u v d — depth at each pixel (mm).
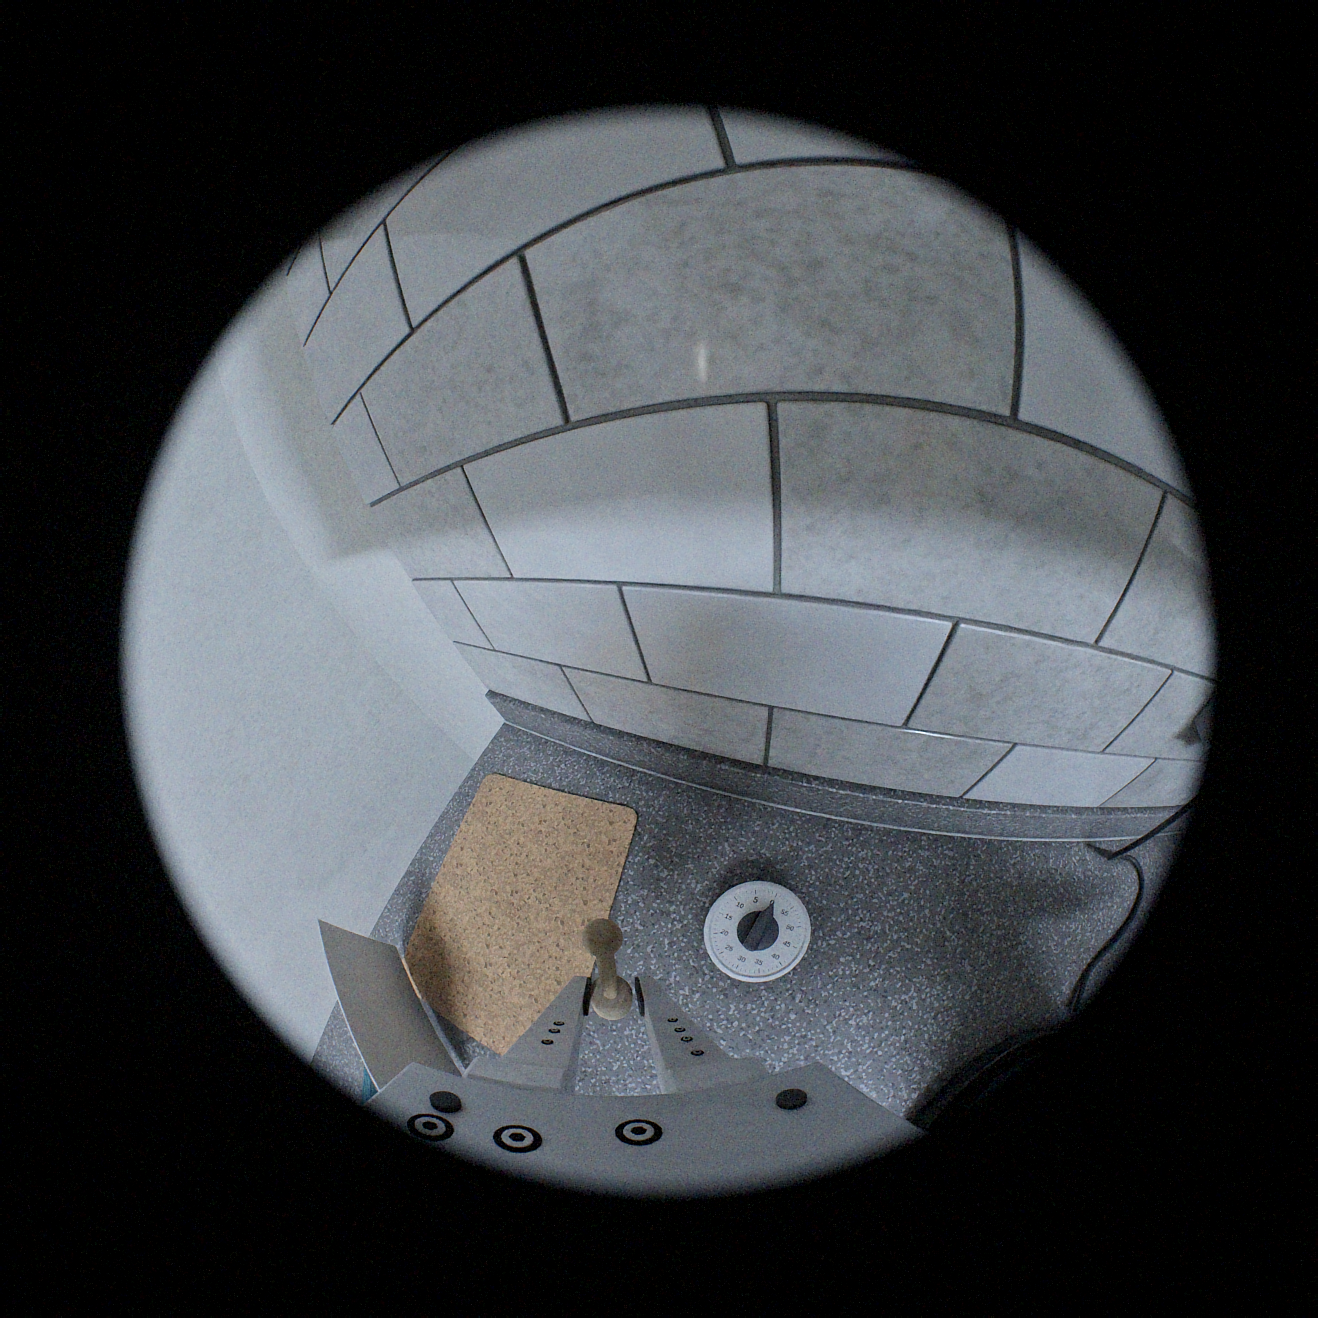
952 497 79
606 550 151
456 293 77
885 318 53
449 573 218
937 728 147
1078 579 68
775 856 232
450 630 286
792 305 61
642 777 306
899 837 215
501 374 101
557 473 130
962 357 50
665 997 97
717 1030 144
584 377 96
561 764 330
